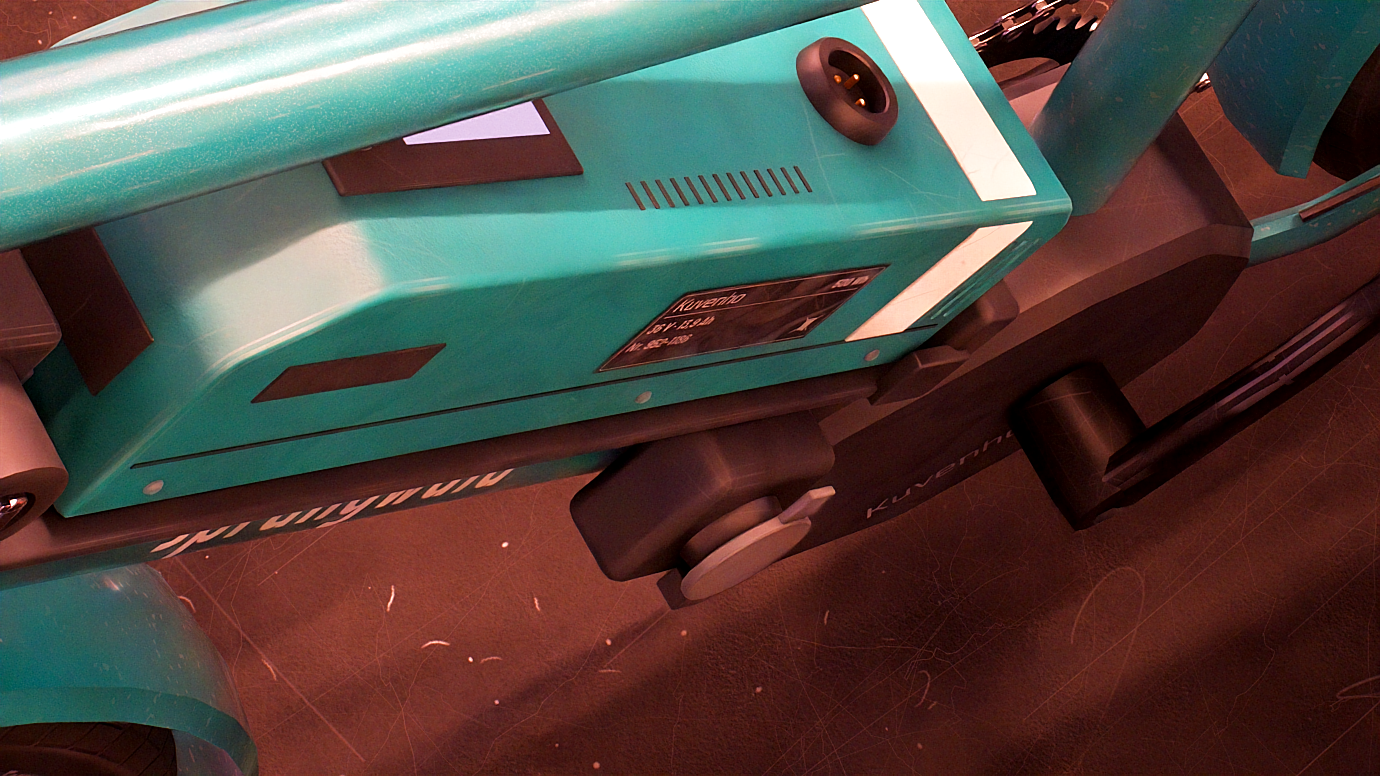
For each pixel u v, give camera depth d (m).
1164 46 1.063
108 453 0.774
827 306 0.973
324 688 1.470
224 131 0.727
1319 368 1.164
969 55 1.039
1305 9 1.116
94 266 0.774
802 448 1.051
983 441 1.230
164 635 1.028
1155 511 1.520
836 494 1.176
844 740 1.476
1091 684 1.491
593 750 1.468
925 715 1.482
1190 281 1.193
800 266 0.927
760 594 1.496
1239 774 1.481
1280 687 1.495
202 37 0.733
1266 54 1.151
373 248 0.779
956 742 1.478
